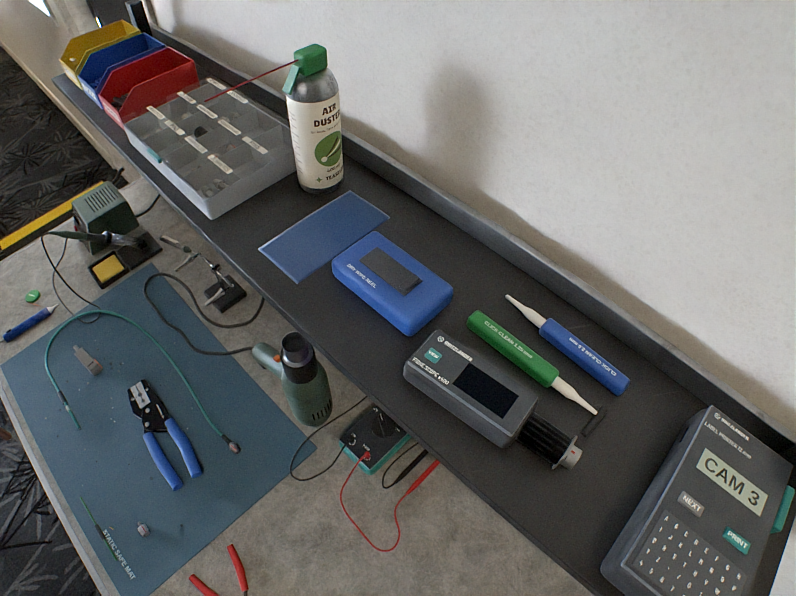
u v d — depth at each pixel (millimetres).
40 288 985
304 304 540
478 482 426
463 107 546
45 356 872
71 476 739
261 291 553
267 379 875
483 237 595
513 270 579
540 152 506
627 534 365
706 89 338
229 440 788
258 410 835
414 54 547
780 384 434
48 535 1426
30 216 2364
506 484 424
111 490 731
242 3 727
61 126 2903
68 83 861
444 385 445
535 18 410
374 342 513
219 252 596
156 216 1127
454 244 602
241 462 777
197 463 758
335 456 793
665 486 377
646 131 400
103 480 740
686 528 348
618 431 456
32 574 1351
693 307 469
